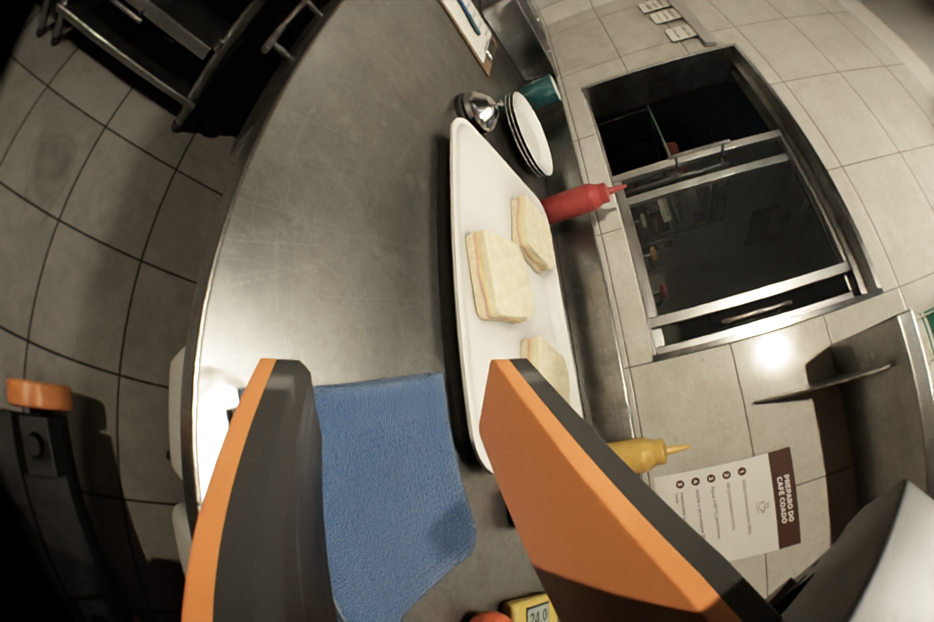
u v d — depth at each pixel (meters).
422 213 0.337
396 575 0.154
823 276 0.597
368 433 0.183
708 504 0.516
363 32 0.285
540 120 0.935
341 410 0.169
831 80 0.660
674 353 0.629
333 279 0.214
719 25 0.852
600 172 0.830
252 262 0.155
